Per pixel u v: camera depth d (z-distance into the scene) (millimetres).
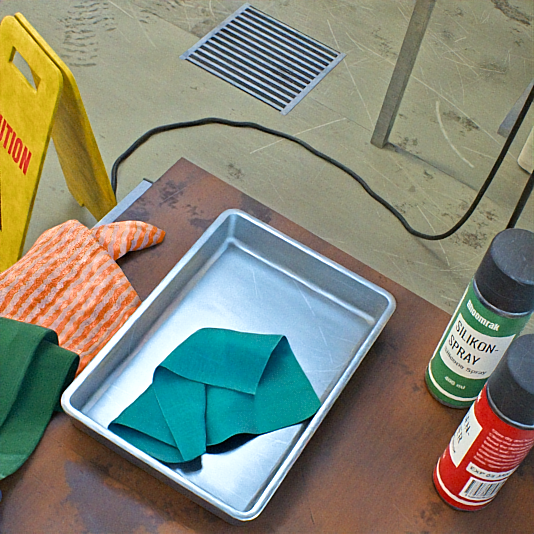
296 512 956
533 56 3009
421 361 1089
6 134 1878
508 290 910
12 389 961
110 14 2802
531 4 3184
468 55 2954
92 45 2709
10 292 1026
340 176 2553
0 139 1897
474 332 966
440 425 1042
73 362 986
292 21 2912
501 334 955
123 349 1014
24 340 968
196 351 1019
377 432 1025
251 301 1097
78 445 961
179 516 933
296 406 1023
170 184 1186
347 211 2483
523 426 857
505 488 1007
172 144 2526
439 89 2832
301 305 1105
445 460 964
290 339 1075
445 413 1052
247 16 2890
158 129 2537
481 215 2552
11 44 1807
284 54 2811
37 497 921
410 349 1096
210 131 2576
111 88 2616
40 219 2312
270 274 1124
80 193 2262
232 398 1006
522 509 995
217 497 949
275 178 2512
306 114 2674
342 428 1021
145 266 1107
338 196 2509
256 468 974
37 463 942
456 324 989
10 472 912
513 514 990
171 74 2686
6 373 964
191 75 2696
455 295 2375
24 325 980
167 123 2569
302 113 2674
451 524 973
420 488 993
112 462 956
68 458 951
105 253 1069
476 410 896
